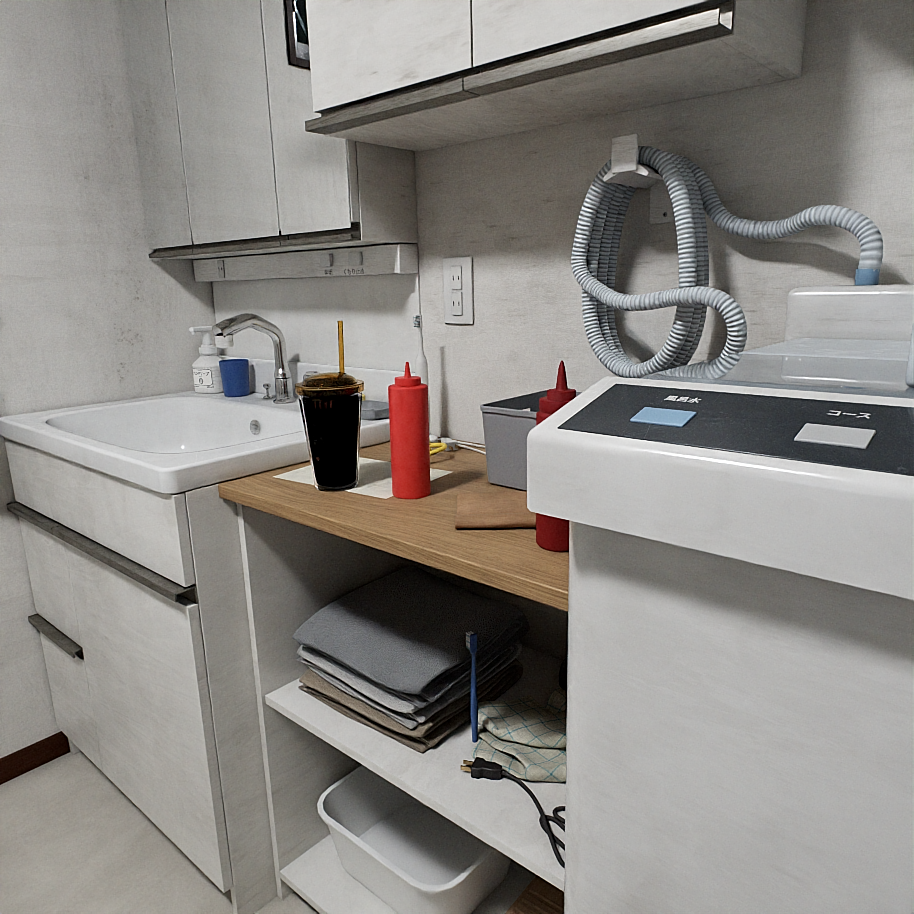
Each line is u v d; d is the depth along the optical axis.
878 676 0.388
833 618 0.397
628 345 1.102
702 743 0.469
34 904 1.307
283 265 1.551
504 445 1.019
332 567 1.278
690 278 0.909
